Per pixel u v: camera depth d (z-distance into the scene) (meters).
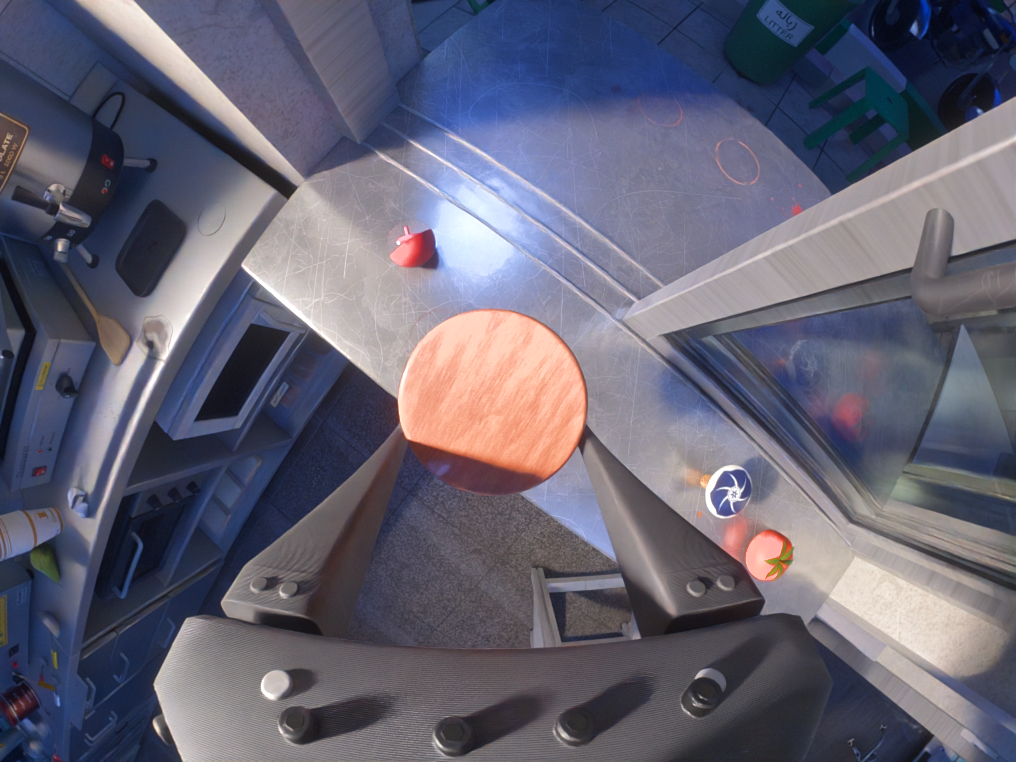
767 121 1.333
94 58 0.369
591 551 1.351
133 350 0.450
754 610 0.070
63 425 0.431
